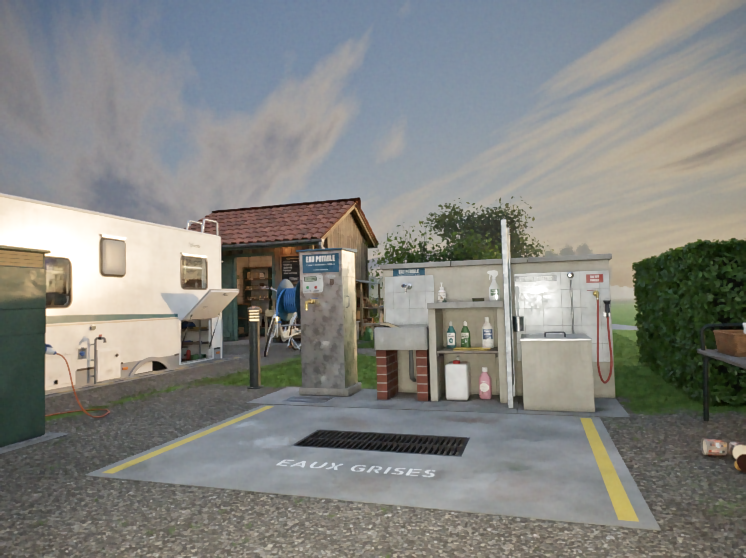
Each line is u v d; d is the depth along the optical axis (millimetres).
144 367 6736
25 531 1955
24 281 3310
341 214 12031
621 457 2642
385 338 4341
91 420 3885
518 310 4346
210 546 1793
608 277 4210
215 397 4726
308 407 4132
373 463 2652
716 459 2586
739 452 2555
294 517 2018
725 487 2210
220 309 7955
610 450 2767
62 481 2516
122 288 6377
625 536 1785
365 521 1964
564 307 4302
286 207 13322
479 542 1769
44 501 2258
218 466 2670
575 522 1905
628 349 7971
